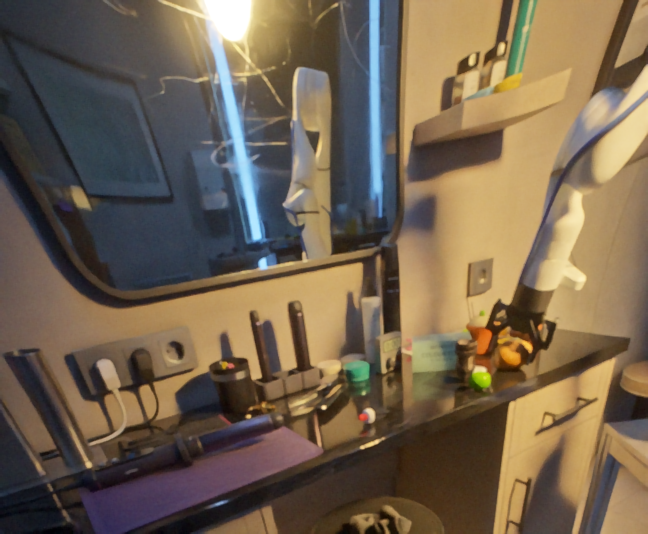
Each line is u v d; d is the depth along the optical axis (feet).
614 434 3.243
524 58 3.519
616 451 3.249
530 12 3.433
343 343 3.875
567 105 4.152
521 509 4.012
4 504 2.342
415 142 3.464
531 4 3.422
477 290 4.361
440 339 3.390
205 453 2.663
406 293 4.012
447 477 4.159
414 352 3.425
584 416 3.906
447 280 4.200
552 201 2.482
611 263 5.387
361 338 3.954
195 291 3.065
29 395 2.459
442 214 3.867
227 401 3.135
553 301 5.111
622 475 6.833
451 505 4.275
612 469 3.451
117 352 2.902
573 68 4.051
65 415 2.564
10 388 2.749
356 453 2.549
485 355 3.678
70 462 2.689
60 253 2.626
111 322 2.875
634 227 5.321
